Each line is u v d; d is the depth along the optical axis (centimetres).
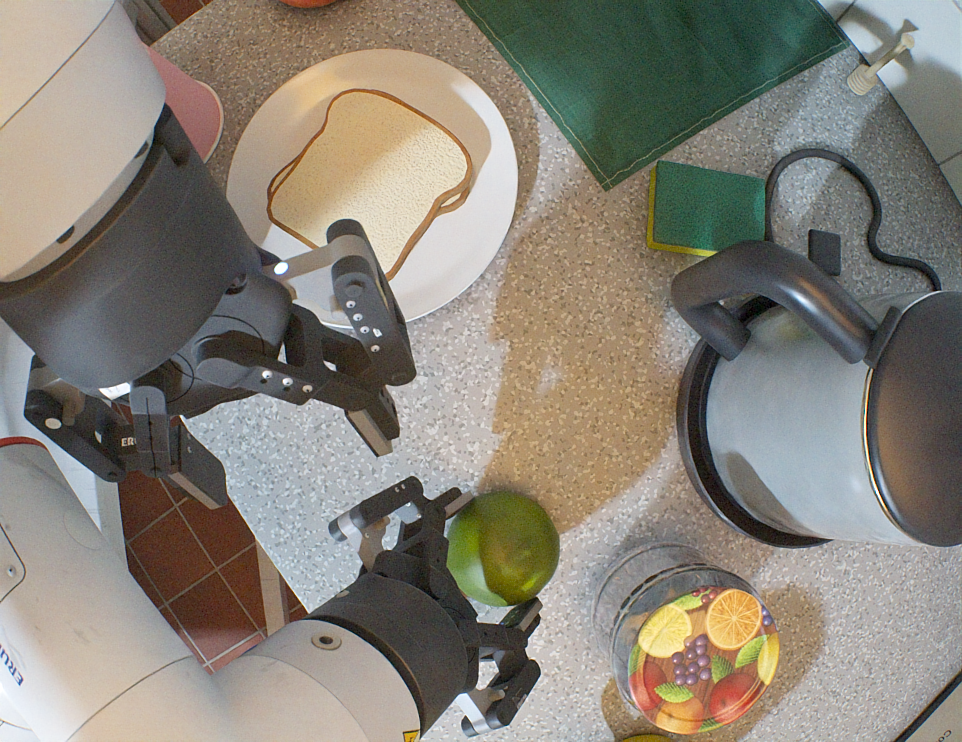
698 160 49.4
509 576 41.6
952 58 38.4
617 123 49.4
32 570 19.6
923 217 49.3
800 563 48.8
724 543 48.8
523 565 41.7
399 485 38.9
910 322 27.3
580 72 49.5
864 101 49.5
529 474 49.0
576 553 48.8
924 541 27.2
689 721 35.2
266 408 49.1
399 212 46.1
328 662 25.8
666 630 35.4
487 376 49.1
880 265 49.2
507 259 49.3
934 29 38.1
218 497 29.6
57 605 19.5
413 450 49.0
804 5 49.6
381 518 36.4
